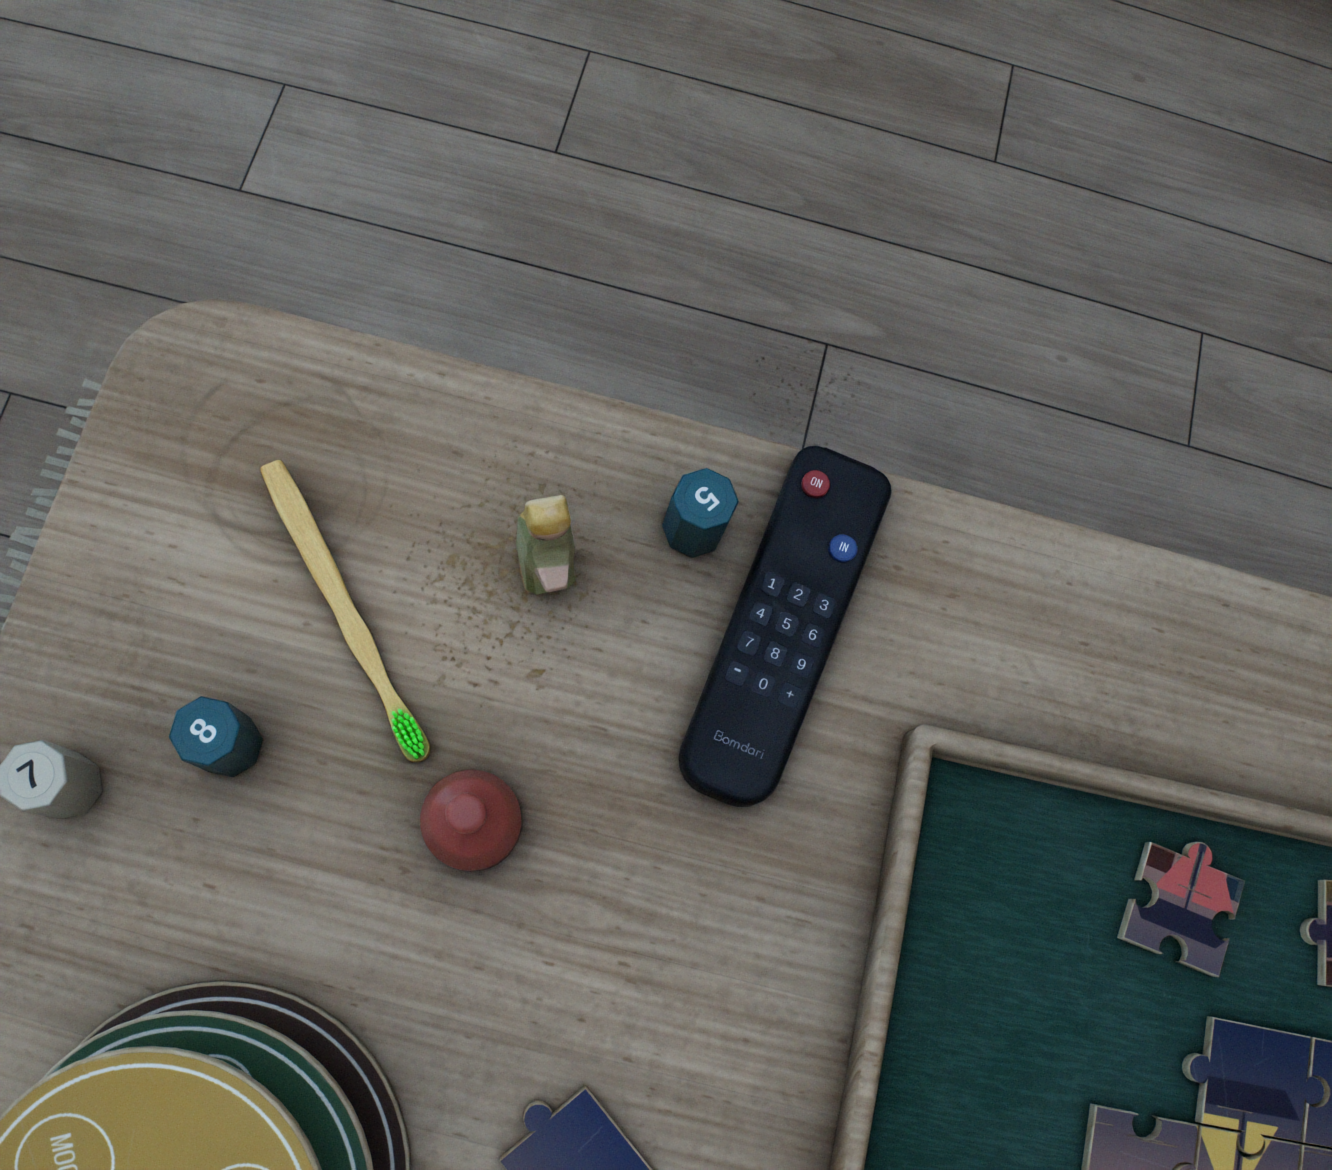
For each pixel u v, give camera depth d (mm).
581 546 545
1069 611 557
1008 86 1190
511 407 559
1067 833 524
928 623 550
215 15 1136
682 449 561
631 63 1159
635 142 1136
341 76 1129
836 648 543
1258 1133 493
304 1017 480
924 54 1191
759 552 536
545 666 530
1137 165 1179
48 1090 378
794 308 1105
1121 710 547
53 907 488
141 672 515
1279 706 554
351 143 1111
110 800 500
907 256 1129
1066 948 512
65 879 491
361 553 536
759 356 1090
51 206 1071
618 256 1104
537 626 534
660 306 1094
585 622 537
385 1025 488
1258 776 545
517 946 500
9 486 1003
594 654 533
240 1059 430
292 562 532
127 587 523
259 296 1065
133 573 525
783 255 1118
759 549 538
